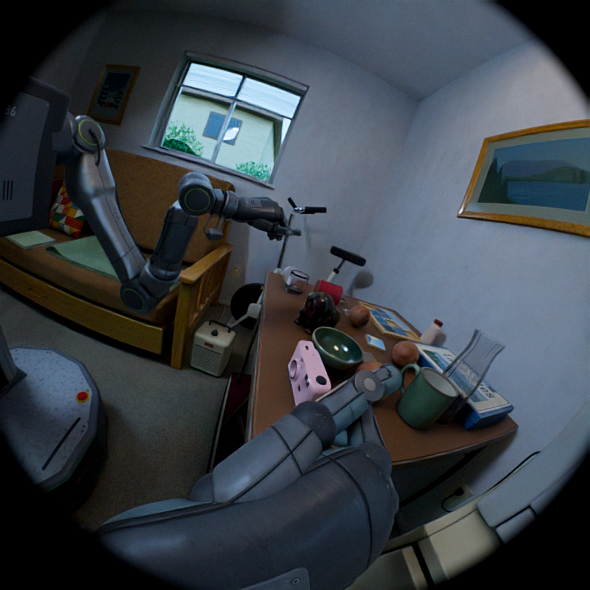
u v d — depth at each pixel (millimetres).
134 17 786
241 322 1428
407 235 1189
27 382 322
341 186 1567
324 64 1210
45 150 205
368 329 659
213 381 986
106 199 368
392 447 246
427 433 286
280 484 54
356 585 115
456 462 481
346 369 350
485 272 650
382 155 1513
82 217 943
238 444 716
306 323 502
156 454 542
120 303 766
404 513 526
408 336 691
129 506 337
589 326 270
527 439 321
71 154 282
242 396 962
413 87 1222
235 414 705
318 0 716
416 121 1360
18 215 194
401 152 1497
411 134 1400
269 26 1022
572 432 90
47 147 206
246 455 63
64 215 876
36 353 413
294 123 1428
